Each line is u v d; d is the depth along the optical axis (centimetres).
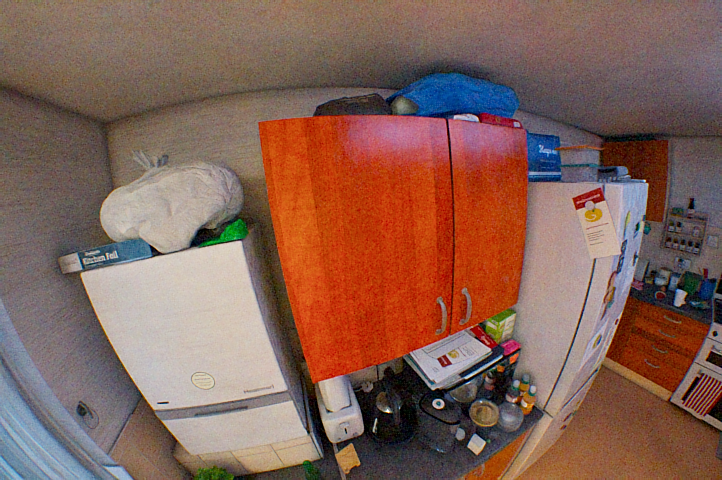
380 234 55.7
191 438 49.1
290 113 70.5
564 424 85.0
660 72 31.9
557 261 64.4
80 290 37.8
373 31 42.3
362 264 56.0
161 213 35.6
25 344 19.1
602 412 107.0
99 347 39.7
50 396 21.4
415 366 78.7
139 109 51.1
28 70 14.7
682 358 74.7
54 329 27.3
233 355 48.5
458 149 57.7
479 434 68.4
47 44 13.6
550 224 65.3
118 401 39.4
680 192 95.5
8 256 18.7
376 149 50.7
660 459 49.8
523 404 70.9
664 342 91.4
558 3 24.9
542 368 71.9
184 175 37.6
